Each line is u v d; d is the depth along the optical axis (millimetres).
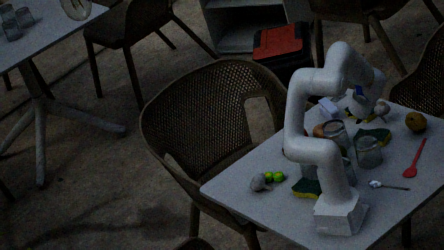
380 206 2838
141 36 5142
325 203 2793
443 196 3967
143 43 6057
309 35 4550
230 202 3069
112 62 5952
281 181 3087
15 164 5216
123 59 5943
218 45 5600
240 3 5377
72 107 5445
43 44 4580
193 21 6123
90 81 5815
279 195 3027
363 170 3012
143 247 4257
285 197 3009
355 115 2953
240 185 3133
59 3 4977
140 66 5793
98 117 5399
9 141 5215
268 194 3048
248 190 3097
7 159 5289
